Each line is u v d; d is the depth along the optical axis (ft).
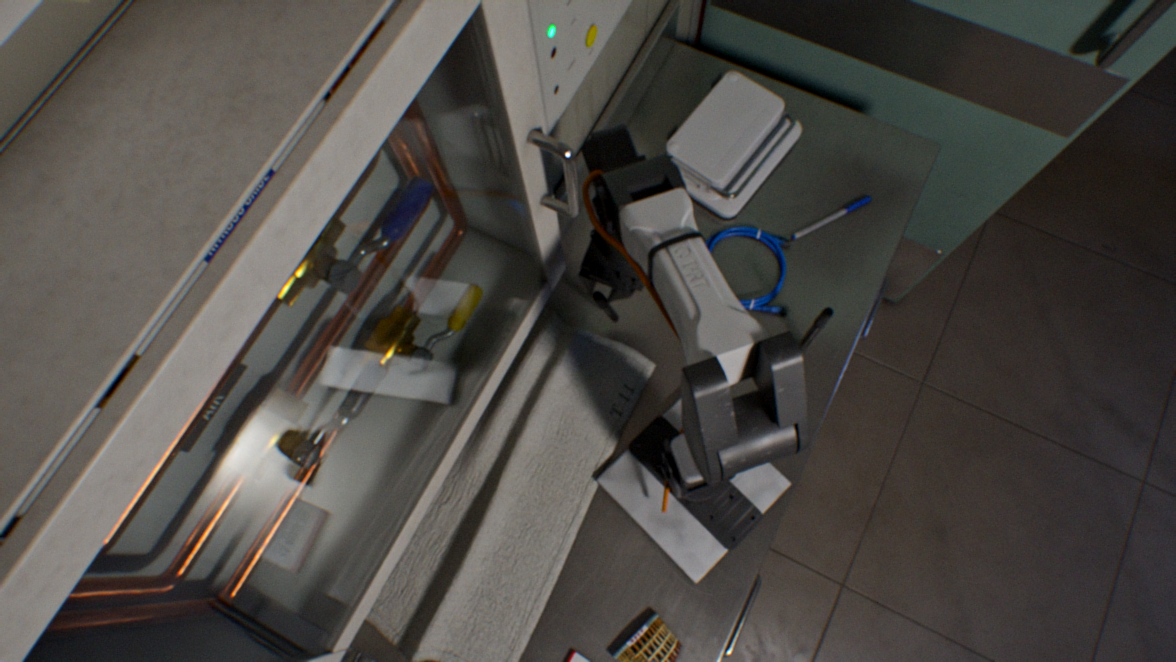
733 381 1.831
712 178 3.343
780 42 4.209
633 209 1.974
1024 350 6.114
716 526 2.970
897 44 3.824
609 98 3.403
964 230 4.938
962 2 3.435
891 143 3.607
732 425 1.716
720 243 3.467
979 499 5.742
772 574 5.619
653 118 3.702
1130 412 5.917
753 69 4.516
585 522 3.077
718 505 2.996
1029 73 3.602
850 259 3.417
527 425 3.101
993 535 5.652
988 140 4.121
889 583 5.568
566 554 3.028
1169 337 6.105
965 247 6.431
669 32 3.650
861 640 5.448
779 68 4.401
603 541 3.050
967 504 5.733
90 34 1.007
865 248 3.432
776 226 3.485
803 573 5.613
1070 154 6.688
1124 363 6.048
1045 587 5.520
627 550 3.035
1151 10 2.877
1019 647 5.395
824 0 3.796
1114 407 5.935
